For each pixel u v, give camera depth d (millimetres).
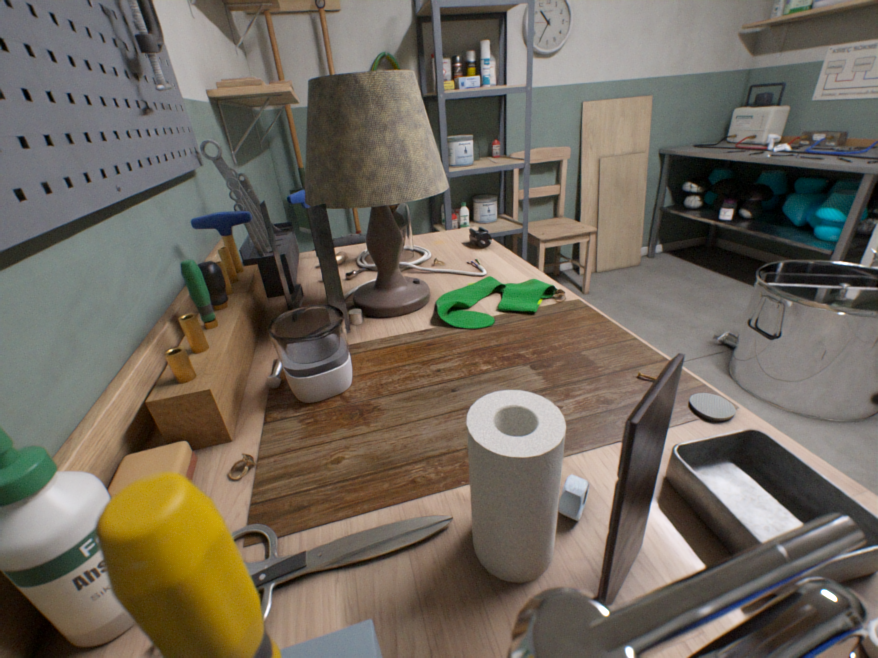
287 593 294
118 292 488
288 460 408
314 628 273
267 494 373
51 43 414
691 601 126
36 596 242
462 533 325
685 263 3033
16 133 341
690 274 2850
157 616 108
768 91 2714
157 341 523
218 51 1373
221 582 118
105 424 389
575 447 393
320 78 524
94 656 269
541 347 556
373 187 541
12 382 317
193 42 1067
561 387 476
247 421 469
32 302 352
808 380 1521
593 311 636
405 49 2224
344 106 520
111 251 490
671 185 3039
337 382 486
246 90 1118
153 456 391
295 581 302
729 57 2722
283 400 497
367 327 652
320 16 2006
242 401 504
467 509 344
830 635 159
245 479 392
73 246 421
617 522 215
